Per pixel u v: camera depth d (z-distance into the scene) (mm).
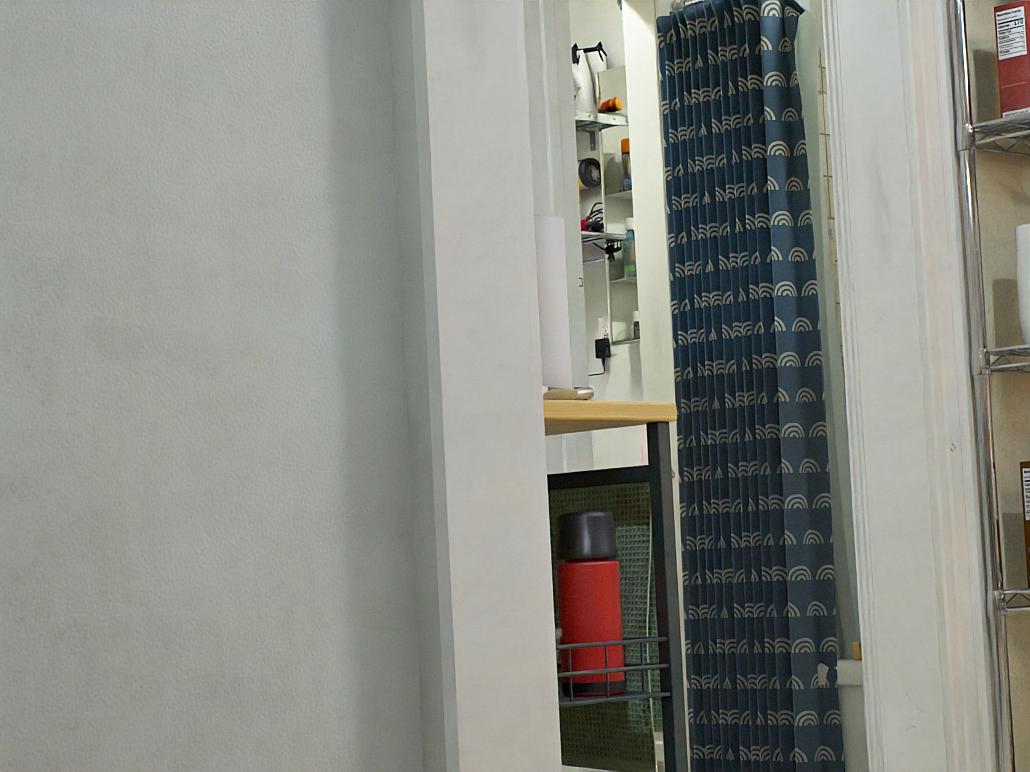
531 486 2094
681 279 5593
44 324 1830
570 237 4480
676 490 5622
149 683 1863
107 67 1892
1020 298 3682
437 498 2035
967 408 3673
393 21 2094
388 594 2036
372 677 2015
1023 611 3755
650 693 2630
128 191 1894
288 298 1993
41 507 1812
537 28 4473
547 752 2077
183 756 1878
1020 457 3789
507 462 2077
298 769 1954
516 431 2088
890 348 3677
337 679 1990
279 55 2011
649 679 2744
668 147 5667
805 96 5969
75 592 1826
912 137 3659
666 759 2638
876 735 3766
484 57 2105
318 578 1986
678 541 5614
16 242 1820
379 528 2036
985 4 3842
